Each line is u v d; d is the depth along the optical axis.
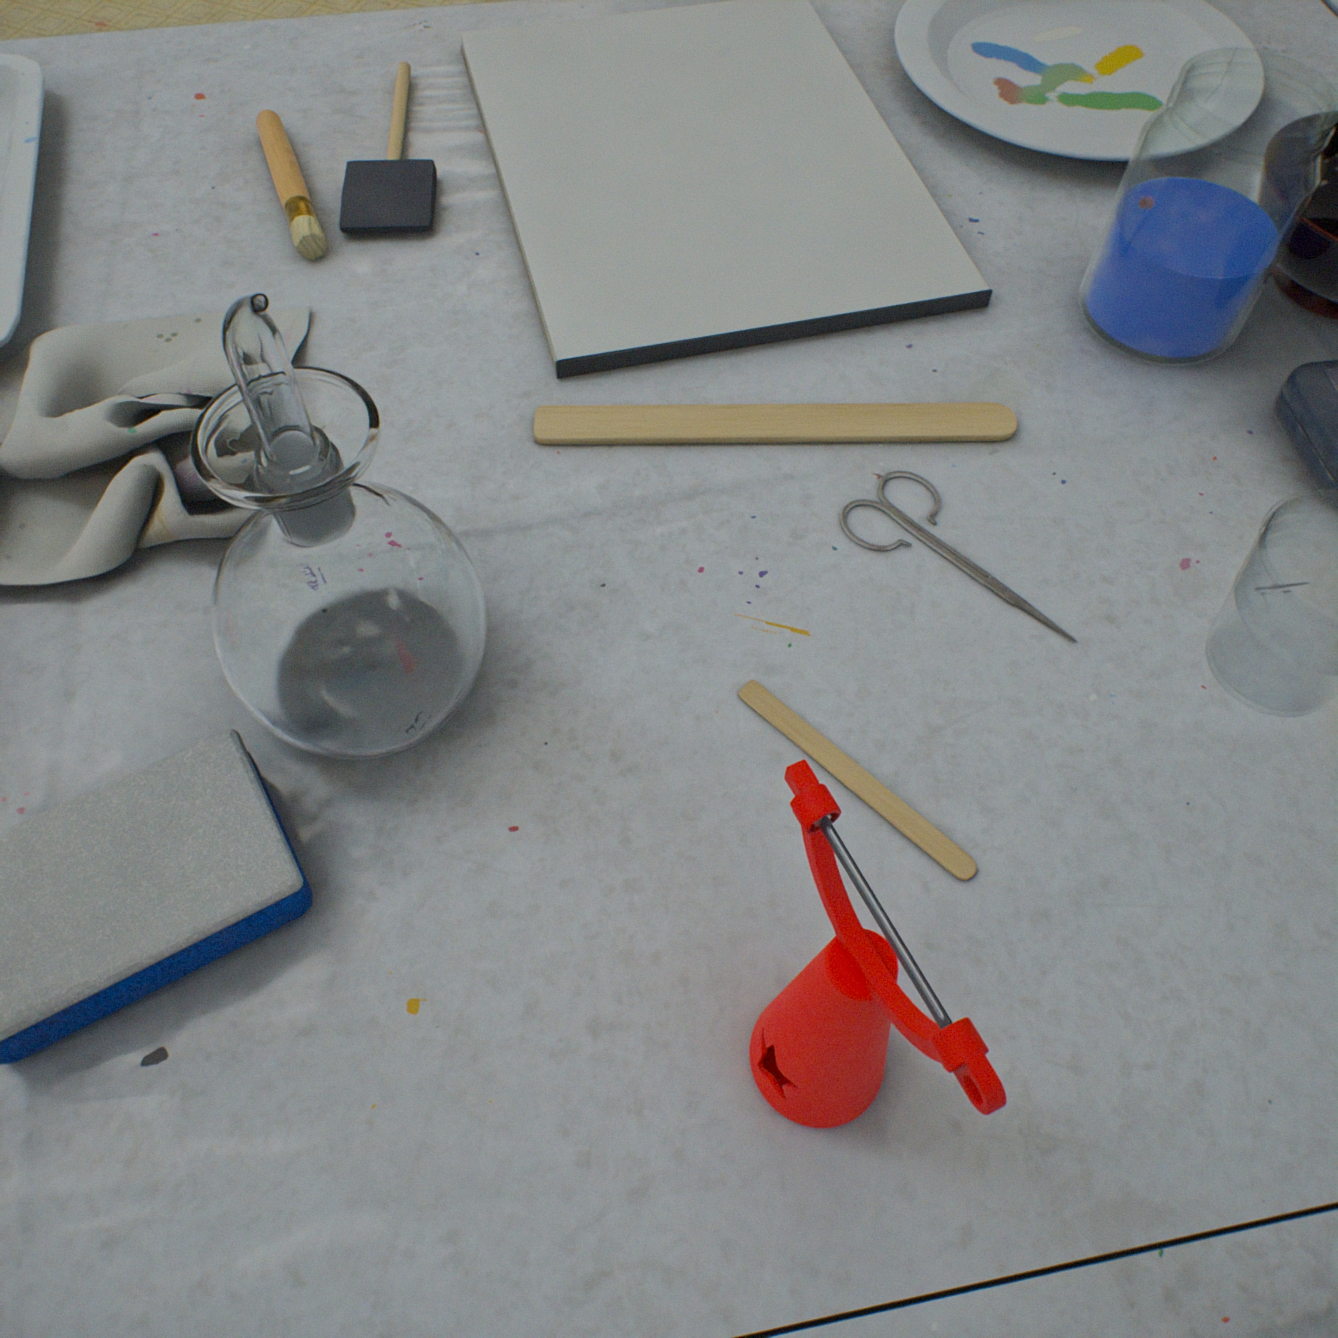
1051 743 0.447
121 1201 0.351
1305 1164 0.363
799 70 0.692
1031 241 0.622
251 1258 0.343
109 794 0.394
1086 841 0.424
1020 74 0.708
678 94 0.676
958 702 0.457
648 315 0.566
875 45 0.730
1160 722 0.454
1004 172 0.656
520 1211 0.351
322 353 0.561
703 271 0.586
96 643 0.464
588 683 0.458
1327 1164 0.363
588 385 0.553
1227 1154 0.365
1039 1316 0.338
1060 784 0.437
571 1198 0.354
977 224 0.629
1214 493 0.522
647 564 0.492
